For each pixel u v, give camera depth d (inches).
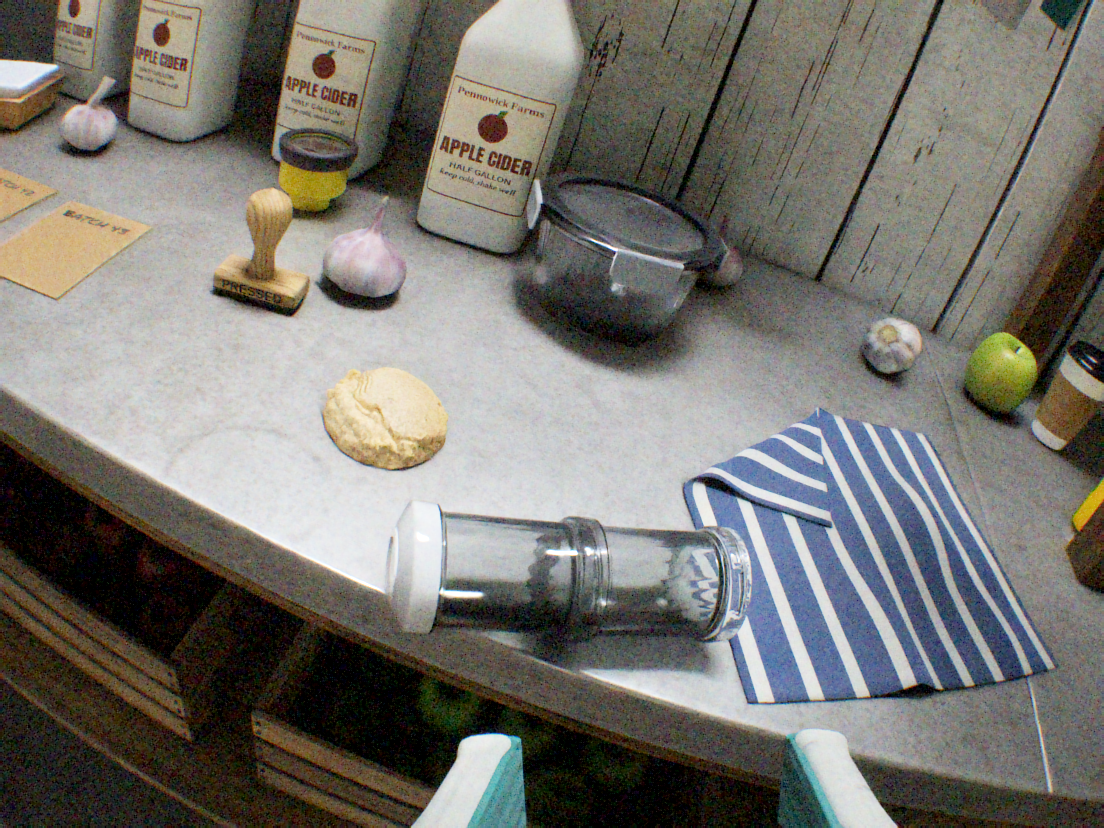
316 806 27.62
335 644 32.73
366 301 20.20
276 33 31.80
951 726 13.75
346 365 17.67
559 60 21.36
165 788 25.43
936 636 15.96
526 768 29.09
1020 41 25.69
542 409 18.74
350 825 27.46
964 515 20.65
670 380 21.76
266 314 18.25
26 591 25.54
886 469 21.42
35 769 28.23
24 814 25.82
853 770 5.12
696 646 13.98
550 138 22.96
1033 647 16.45
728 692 13.23
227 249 20.12
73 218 18.70
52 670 27.02
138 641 24.34
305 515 13.58
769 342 25.92
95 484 13.41
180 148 24.64
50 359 14.11
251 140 26.93
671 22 28.73
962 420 26.11
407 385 16.08
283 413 15.61
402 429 15.33
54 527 27.43
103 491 13.44
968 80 27.12
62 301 15.78
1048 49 25.49
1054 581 19.33
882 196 30.42
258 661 32.58
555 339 21.63
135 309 16.59
